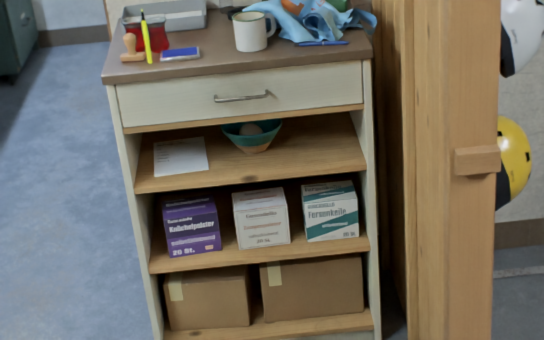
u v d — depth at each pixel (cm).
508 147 198.8
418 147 227.0
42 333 290.9
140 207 251.1
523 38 184.7
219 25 250.3
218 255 256.9
